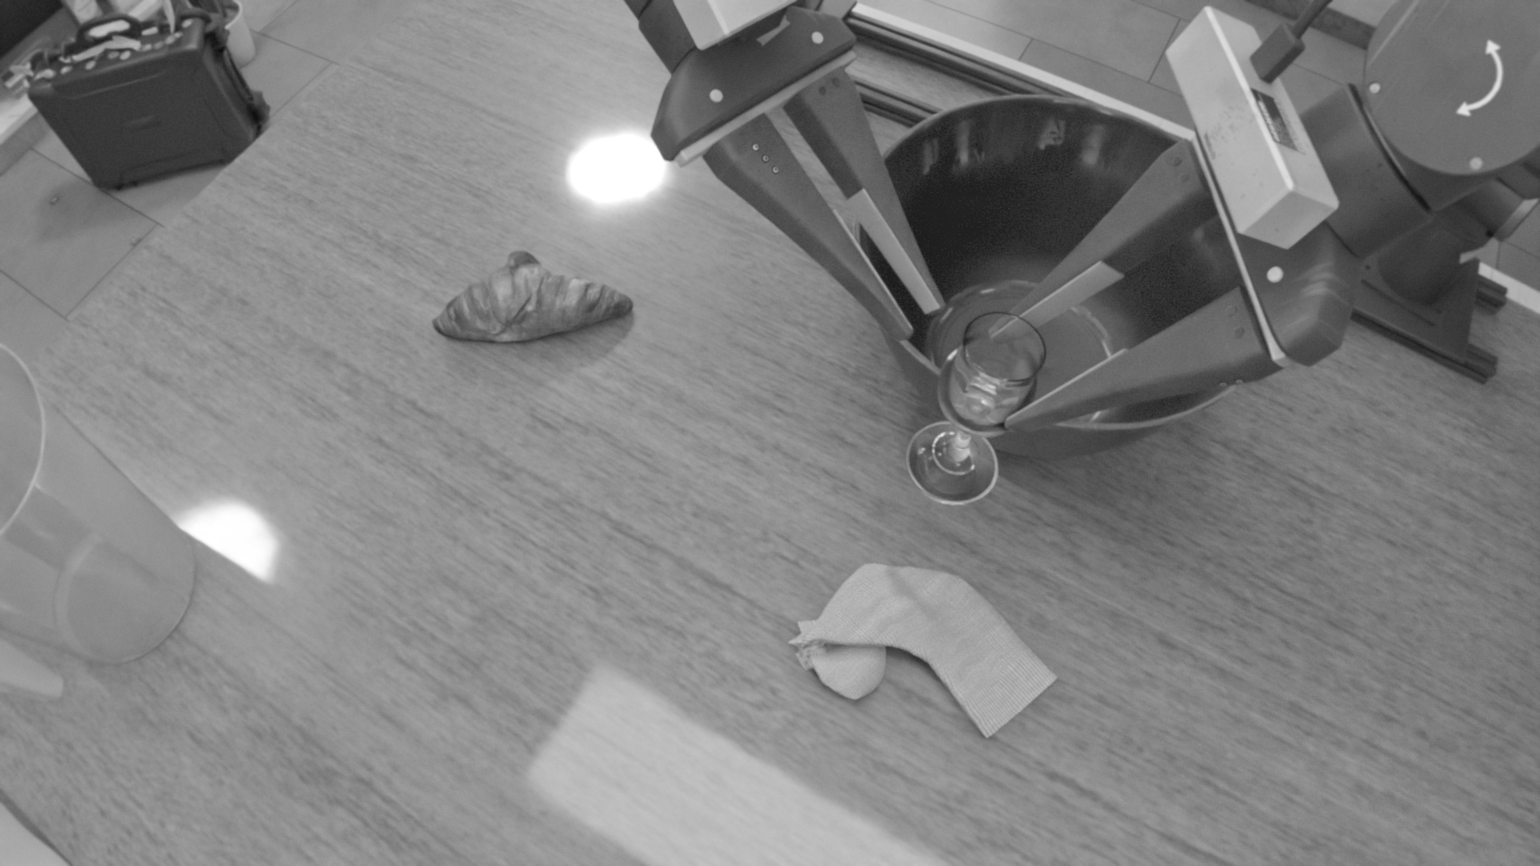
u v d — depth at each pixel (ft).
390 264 2.640
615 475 2.303
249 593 2.166
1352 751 1.931
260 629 2.122
